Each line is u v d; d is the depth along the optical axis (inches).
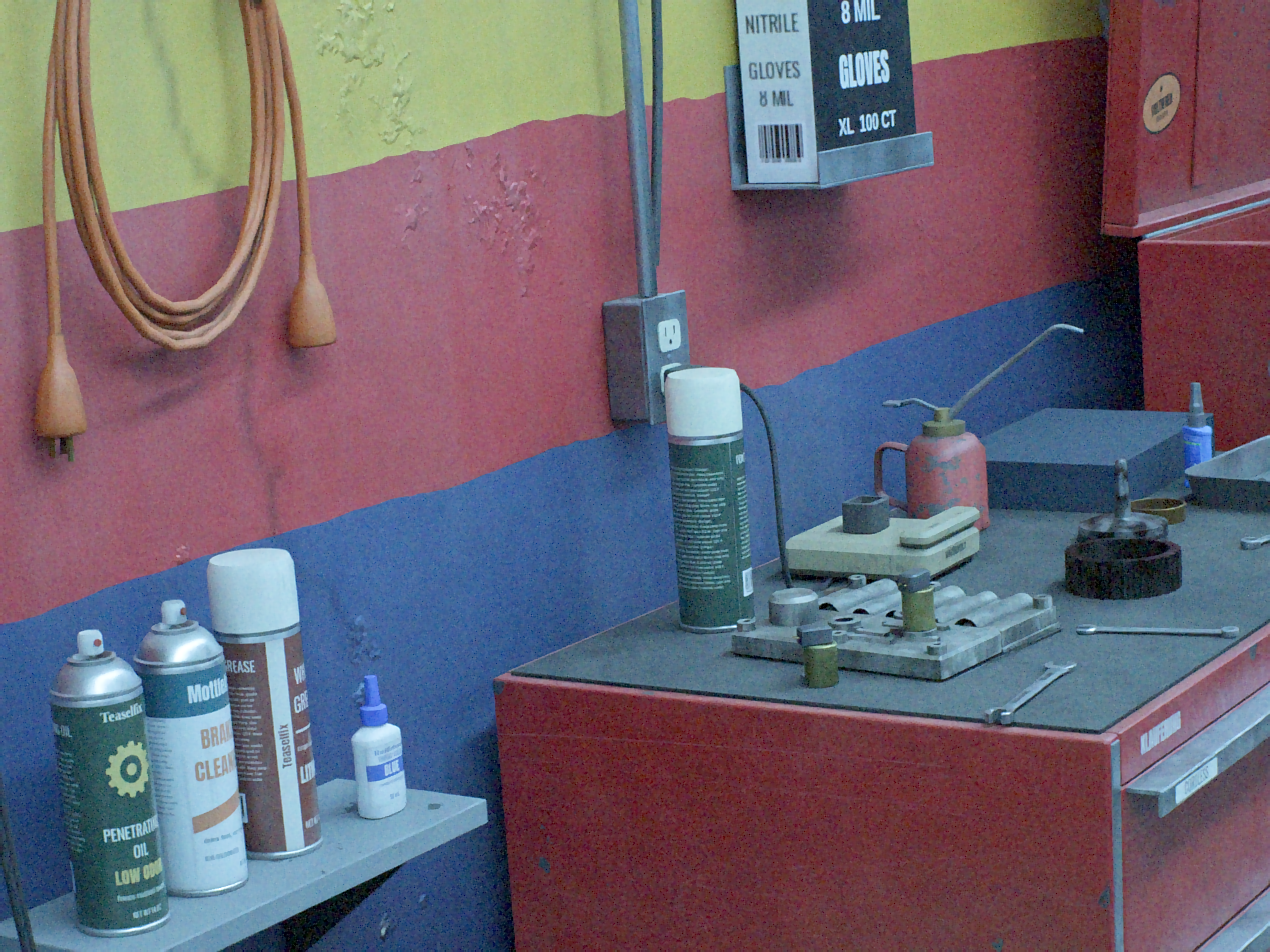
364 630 89.73
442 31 91.40
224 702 77.82
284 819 80.79
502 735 92.99
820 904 87.21
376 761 83.85
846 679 88.73
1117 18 124.19
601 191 99.40
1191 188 135.04
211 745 77.44
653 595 103.48
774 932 88.41
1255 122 141.17
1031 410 128.92
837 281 113.50
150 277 80.74
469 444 93.81
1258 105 141.21
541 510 97.40
